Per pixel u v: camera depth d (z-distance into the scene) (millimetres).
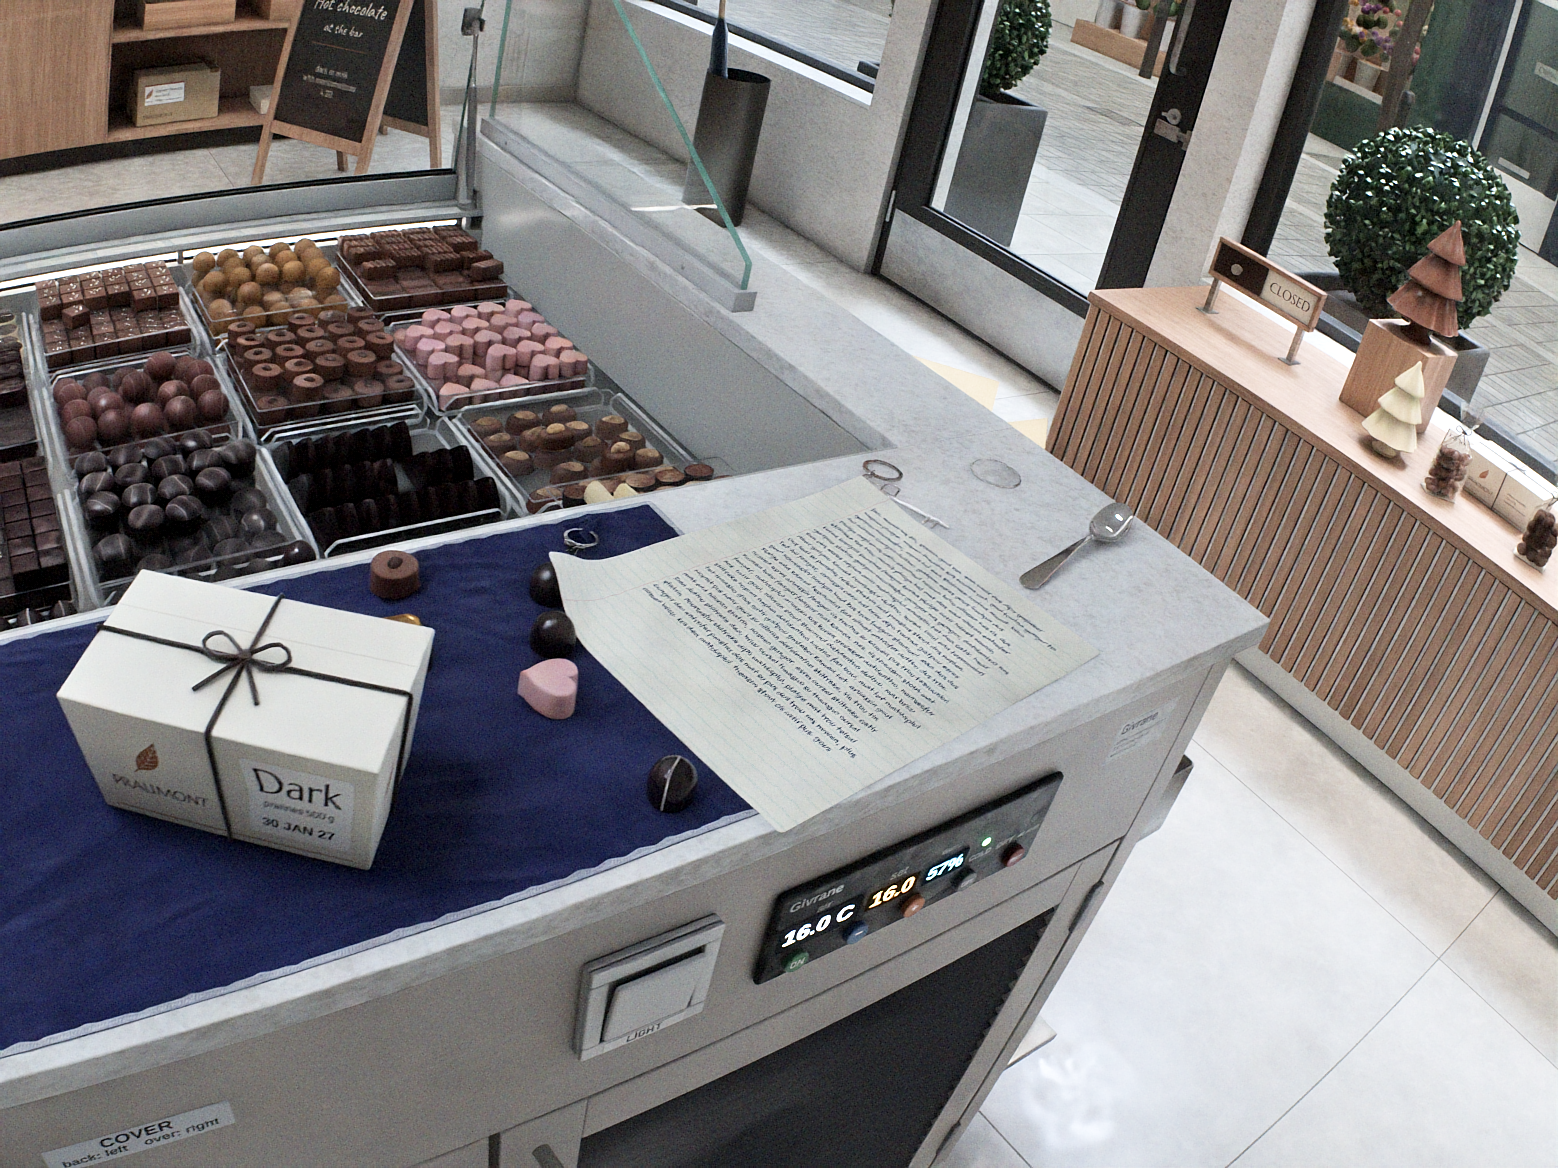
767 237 3943
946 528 848
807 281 3676
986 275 3467
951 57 3369
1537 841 1921
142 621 494
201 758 463
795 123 3933
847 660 703
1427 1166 1453
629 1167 775
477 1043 569
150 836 488
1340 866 1978
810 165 3921
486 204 1419
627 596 709
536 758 588
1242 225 2853
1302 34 2559
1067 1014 1620
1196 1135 1472
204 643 486
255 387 1021
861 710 669
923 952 835
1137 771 885
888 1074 966
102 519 827
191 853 487
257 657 495
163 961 438
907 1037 937
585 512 769
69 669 555
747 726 639
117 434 927
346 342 1095
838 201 3853
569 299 1296
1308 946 1804
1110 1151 1435
